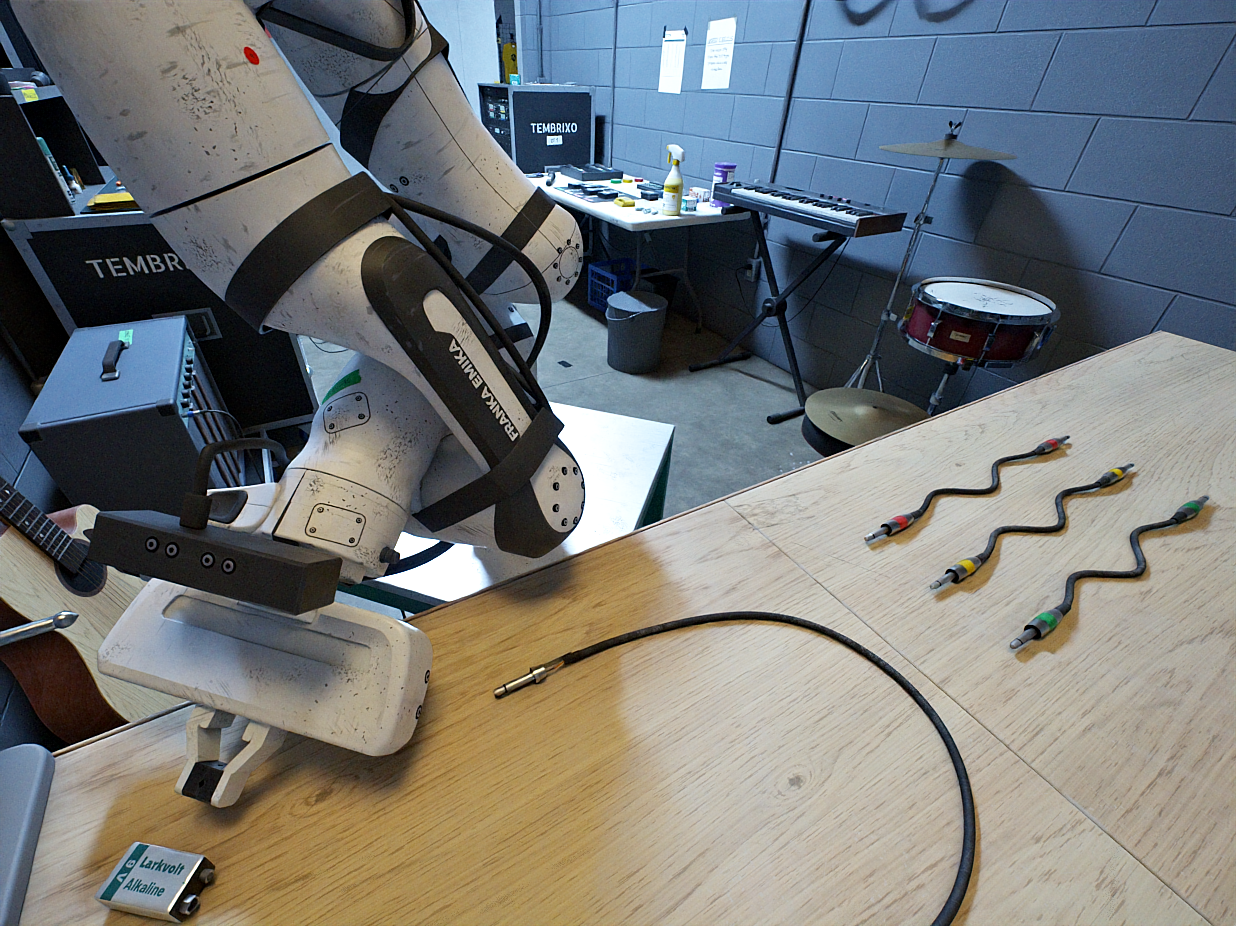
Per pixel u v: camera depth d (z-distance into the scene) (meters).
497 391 0.365
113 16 0.229
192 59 0.244
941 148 1.689
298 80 5.758
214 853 0.308
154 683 0.318
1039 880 0.307
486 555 0.663
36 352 1.662
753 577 0.489
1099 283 1.689
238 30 0.258
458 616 0.446
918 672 0.414
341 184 0.304
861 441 1.389
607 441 0.877
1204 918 0.297
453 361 0.333
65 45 0.233
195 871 0.287
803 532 0.540
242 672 0.318
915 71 1.974
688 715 0.382
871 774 0.352
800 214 2.106
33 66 2.071
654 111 3.264
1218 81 1.378
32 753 0.336
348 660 0.321
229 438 1.785
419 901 0.292
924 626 0.450
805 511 0.567
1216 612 0.470
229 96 0.256
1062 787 0.349
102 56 0.234
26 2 0.228
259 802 0.330
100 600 0.990
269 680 0.315
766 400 2.647
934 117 1.962
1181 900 0.302
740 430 2.414
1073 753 0.367
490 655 0.417
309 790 0.336
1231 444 0.697
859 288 2.407
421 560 0.467
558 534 0.412
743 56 2.603
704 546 0.520
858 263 2.378
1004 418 0.737
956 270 2.039
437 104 0.438
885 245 2.250
